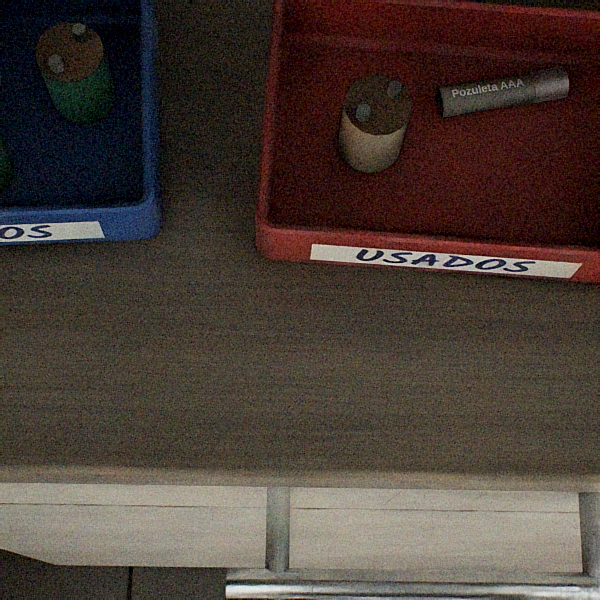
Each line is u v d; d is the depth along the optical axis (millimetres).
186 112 379
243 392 353
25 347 354
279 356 357
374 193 369
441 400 354
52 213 336
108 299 360
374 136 339
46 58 341
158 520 604
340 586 439
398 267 362
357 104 341
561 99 381
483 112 379
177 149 375
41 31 381
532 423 353
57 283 361
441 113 373
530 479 349
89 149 370
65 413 349
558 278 362
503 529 632
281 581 439
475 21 368
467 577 443
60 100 354
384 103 341
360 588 440
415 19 370
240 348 357
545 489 368
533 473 349
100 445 347
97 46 343
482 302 364
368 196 369
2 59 378
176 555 904
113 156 370
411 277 366
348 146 355
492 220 368
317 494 476
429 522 596
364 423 351
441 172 372
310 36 383
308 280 364
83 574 1157
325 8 367
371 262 357
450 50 384
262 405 352
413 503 506
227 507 536
